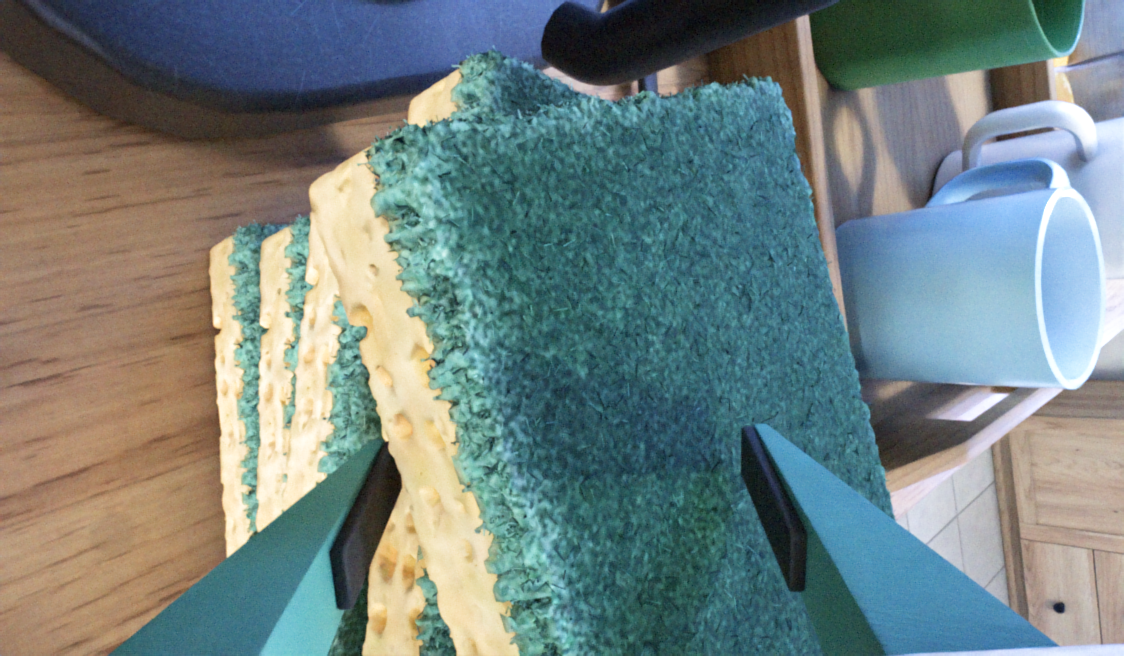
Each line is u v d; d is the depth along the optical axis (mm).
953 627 81
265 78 191
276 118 201
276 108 195
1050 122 409
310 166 242
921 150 478
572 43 197
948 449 386
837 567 92
